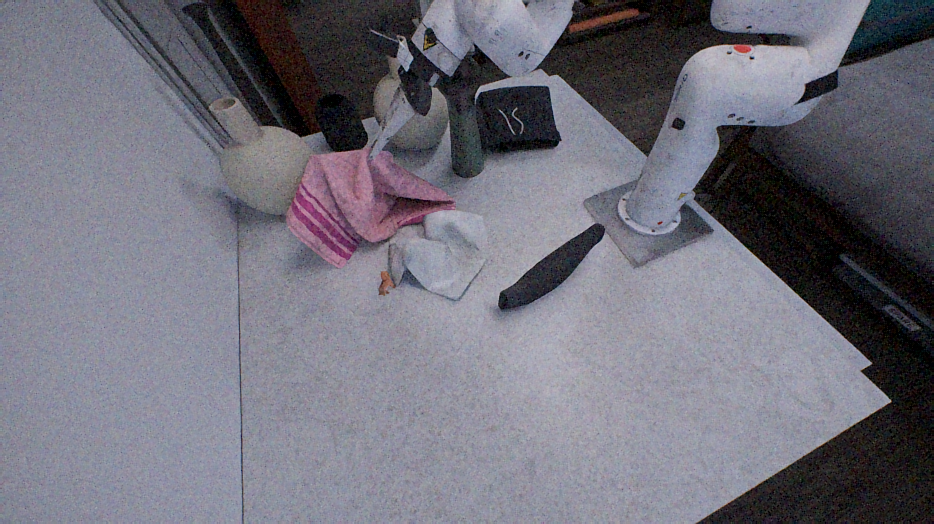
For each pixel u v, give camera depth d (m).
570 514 0.432
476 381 0.529
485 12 0.393
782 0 0.369
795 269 1.458
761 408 0.488
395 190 0.643
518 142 0.796
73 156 0.409
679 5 2.577
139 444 0.354
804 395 0.495
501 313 0.591
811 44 0.395
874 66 1.253
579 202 0.724
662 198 0.577
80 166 0.413
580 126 0.868
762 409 0.488
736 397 0.498
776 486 1.045
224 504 0.427
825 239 1.495
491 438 0.484
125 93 0.546
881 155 1.026
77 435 0.304
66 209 0.375
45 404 0.290
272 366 0.558
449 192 0.760
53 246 0.347
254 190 0.628
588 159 0.798
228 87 1.372
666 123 0.502
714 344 0.543
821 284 1.413
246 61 1.491
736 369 0.520
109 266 0.399
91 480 0.301
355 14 3.160
